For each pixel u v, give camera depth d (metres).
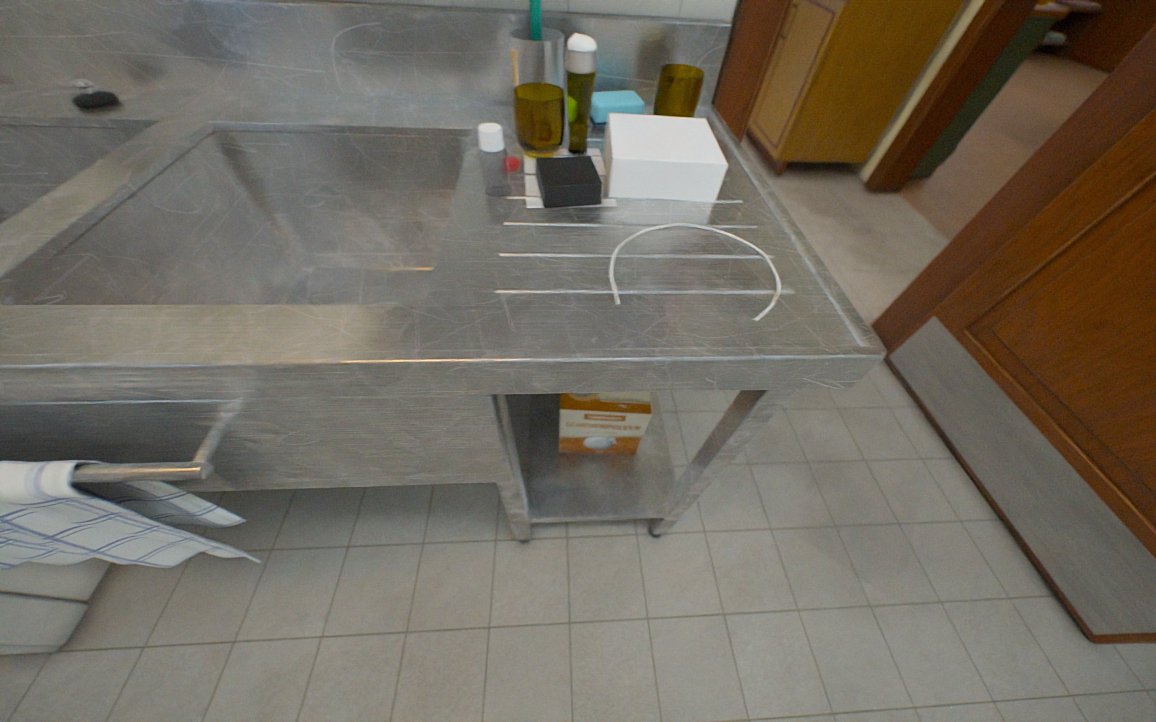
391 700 0.852
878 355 0.373
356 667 0.884
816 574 1.046
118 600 0.941
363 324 0.378
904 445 1.303
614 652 0.922
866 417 1.365
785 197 2.299
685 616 0.973
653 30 0.679
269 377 0.350
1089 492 0.961
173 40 0.658
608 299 0.416
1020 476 1.101
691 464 0.743
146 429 0.412
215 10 0.631
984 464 1.191
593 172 0.523
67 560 0.573
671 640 0.941
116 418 0.392
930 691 0.904
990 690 0.910
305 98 0.715
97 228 0.481
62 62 0.675
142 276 0.532
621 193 0.541
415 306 0.397
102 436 0.419
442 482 0.576
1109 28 4.346
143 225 0.535
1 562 0.560
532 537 1.072
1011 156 2.817
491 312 0.396
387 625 0.934
